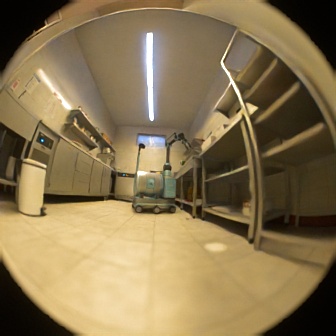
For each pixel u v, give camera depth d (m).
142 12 0.611
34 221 0.330
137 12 0.594
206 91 2.547
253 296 0.109
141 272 0.306
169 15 0.713
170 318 0.100
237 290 0.165
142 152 4.195
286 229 0.479
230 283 0.210
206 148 1.312
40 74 0.517
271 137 0.799
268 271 0.189
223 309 0.105
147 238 0.678
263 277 0.172
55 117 1.242
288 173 0.626
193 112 3.487
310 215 0.321
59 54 0.630
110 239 0.558
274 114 0.400
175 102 3.099
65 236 0.391
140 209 1.583
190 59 1.687
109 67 1.779
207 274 0.293
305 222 0.361
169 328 0.065
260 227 0.408
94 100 2.391
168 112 3.583
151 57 1.647
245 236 0.613
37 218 0.390
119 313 0.092
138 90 2.636
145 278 0.272
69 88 1.343
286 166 0.639
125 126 4.396
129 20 0.743
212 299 0.156
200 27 0.910
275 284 0.105
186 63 1.801
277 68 0.260
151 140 4.423
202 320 0.082
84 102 1.995
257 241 0.395
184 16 0.717
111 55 1.472
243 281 0.198
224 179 1.144
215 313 0.098
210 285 0.225
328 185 0.207
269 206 0.614
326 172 0.238
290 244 0.278
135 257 0.415
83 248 0.361
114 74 2.013
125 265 0.334
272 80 0.354
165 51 1.532
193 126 4.020
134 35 1.105
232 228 0.854
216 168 1.642
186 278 0.281
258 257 0.313
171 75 2.163
